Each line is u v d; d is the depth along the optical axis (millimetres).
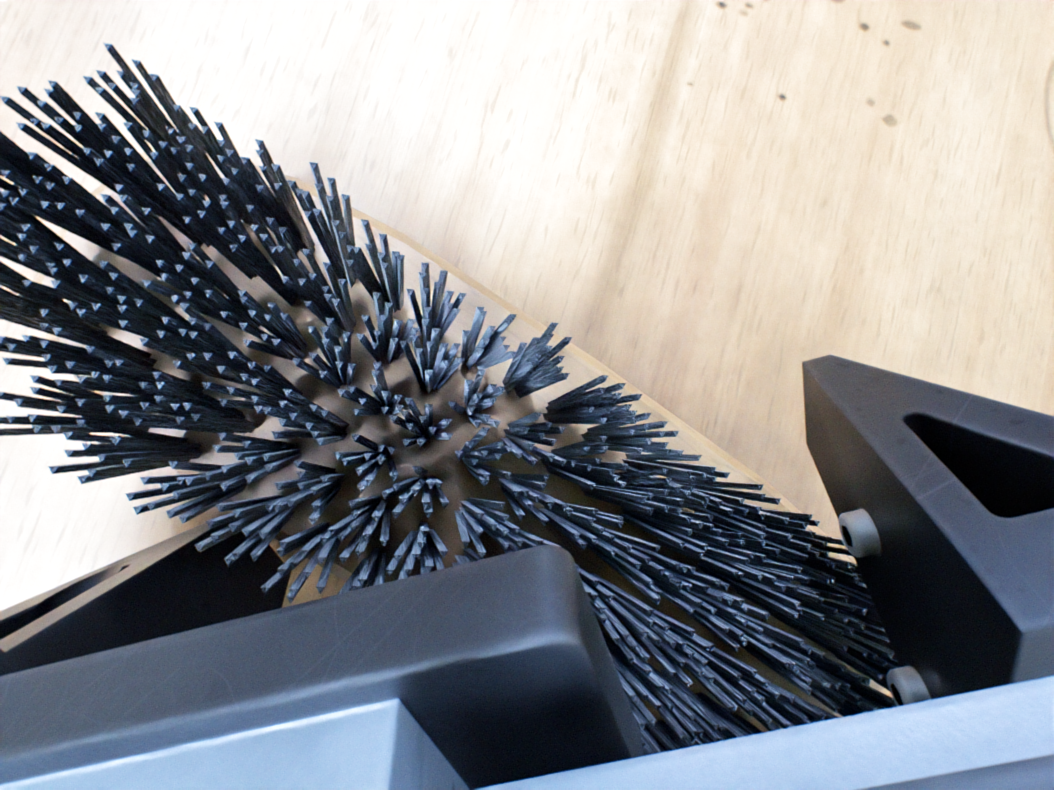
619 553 92
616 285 137
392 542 105
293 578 119
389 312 84
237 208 97
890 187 154
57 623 66
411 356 89
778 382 144
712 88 145
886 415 77
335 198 85
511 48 135
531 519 110
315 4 127
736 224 144
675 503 89
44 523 110
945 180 158
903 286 153
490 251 131
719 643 116
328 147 126
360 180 126
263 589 76
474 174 132
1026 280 161
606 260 137
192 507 81
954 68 161
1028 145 164
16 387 111
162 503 76
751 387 142
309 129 125
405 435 106
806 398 93
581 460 93
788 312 145
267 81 124
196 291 83
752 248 144
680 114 143
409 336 88
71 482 112
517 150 134
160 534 114
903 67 157
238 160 80
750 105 147
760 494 91
